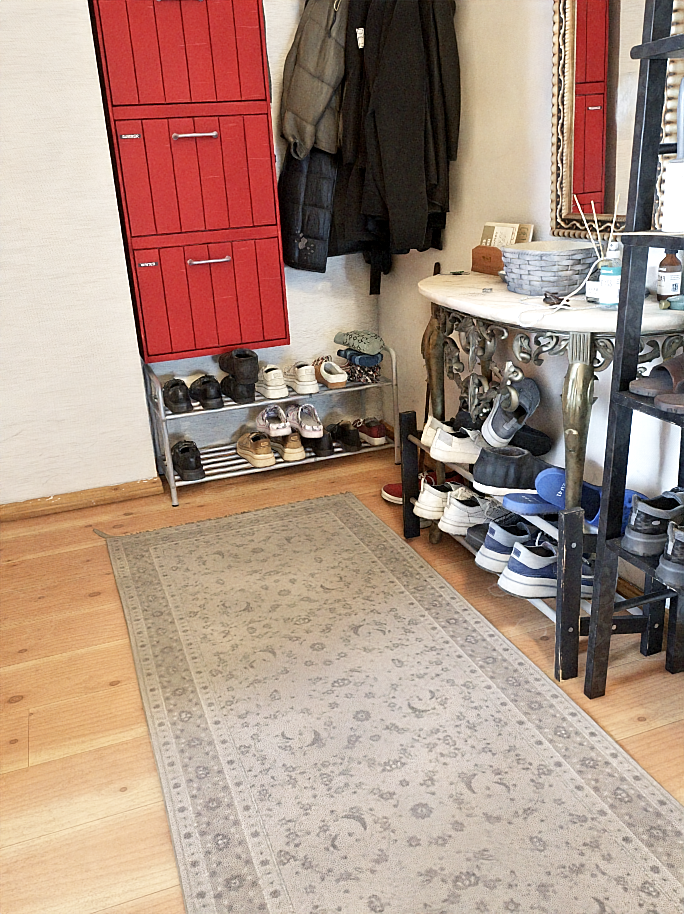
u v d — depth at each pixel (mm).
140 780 1484
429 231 2495
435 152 2305
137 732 1614
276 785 1443
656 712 1573
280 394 2741
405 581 2121
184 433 3049
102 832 1371
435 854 1277
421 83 2241
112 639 1949
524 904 1183
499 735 1531
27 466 2673
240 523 2540
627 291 1368
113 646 1920
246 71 2585
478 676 1712
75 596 2165
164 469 2849
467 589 2070
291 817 1369
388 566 2205
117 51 2446
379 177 2373
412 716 1599
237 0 2517
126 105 2617
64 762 1544
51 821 1402
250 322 2827
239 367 2612
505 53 2058
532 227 2030
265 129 2656
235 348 2837
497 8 2058
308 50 2527
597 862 1243
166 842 1341
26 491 2695
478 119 2233
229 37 2539
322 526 2481
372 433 2931
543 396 2159
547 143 1956
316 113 2557
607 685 1662
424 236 2342
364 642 1862
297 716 1622
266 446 2785
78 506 2755
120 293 2613
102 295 2596
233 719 1626
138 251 2633
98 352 2644
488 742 1515
